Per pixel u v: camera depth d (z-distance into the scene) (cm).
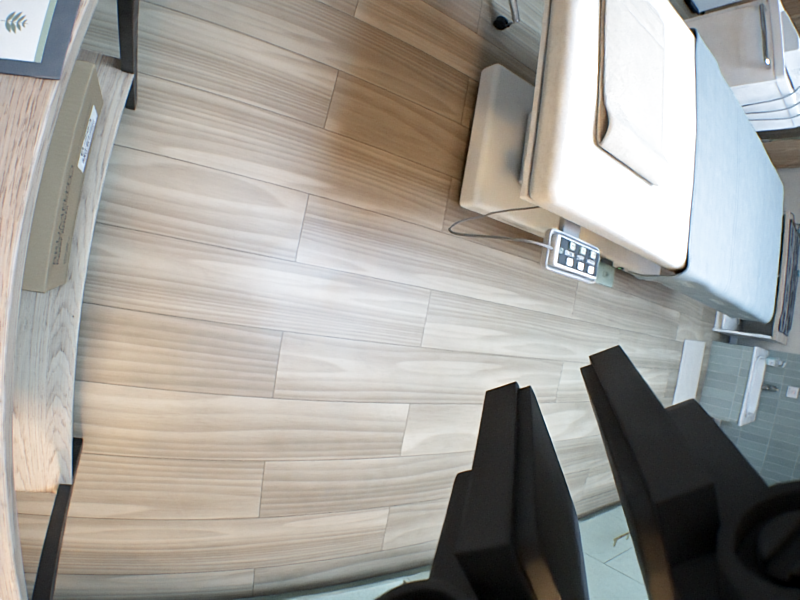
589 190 73.3
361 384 127.6
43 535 79.1
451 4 131.4
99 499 87.7
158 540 96.5
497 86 129.6
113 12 78.5
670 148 91.7
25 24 20.4
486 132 129.5
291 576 119.5
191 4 88.4
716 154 110.1
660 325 234.3
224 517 106.8
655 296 226.6
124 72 65.0
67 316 64.6
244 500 109.9
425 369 140.1
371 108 120.0
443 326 142.4
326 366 120.8
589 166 72.9
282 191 108.8
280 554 117.0
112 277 87.6
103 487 88.3
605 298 195.6
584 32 70.1
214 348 102.9
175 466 98.8
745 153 128.8
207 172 97.5
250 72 99.7
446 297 141.9
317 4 106.6
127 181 87.2
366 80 118.0
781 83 118.7
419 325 137.1
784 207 296.2
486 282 151.1
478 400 155.0
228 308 104.1
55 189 48.6
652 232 88.4
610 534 179.6
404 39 123.2
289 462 116.8
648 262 193.5
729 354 281.6
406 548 144.1
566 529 5.2
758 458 285.4
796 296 282.2
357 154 119.3
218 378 104.0
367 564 135.3
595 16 71.9
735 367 276.1
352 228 121.0
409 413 138.4
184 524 100.5
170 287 95.6
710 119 106.6
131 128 85.9
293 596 117.9
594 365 6.0
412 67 125.9
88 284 84.5
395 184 127.2
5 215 22.0
